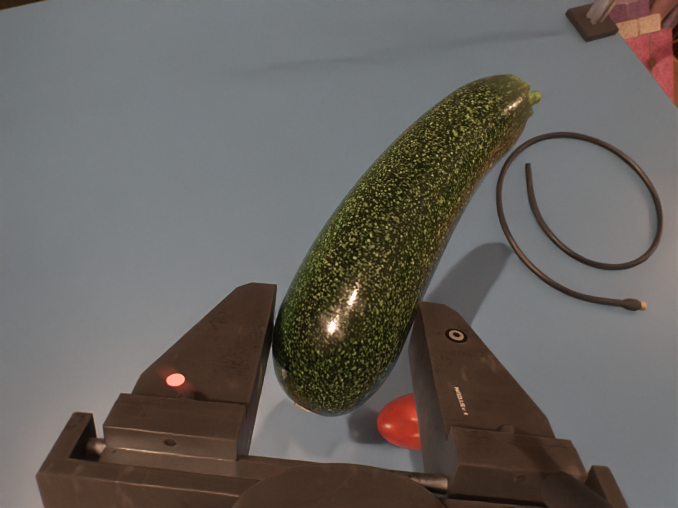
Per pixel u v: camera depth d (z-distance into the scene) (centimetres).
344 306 19.1
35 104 62.1
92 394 50.5
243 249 58.2
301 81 68.2
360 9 74.5
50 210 57.2
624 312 61.1
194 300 55.3
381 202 20.5
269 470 13.4
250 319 18.7
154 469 12.9
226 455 13.5
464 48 74.1
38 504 46.3
